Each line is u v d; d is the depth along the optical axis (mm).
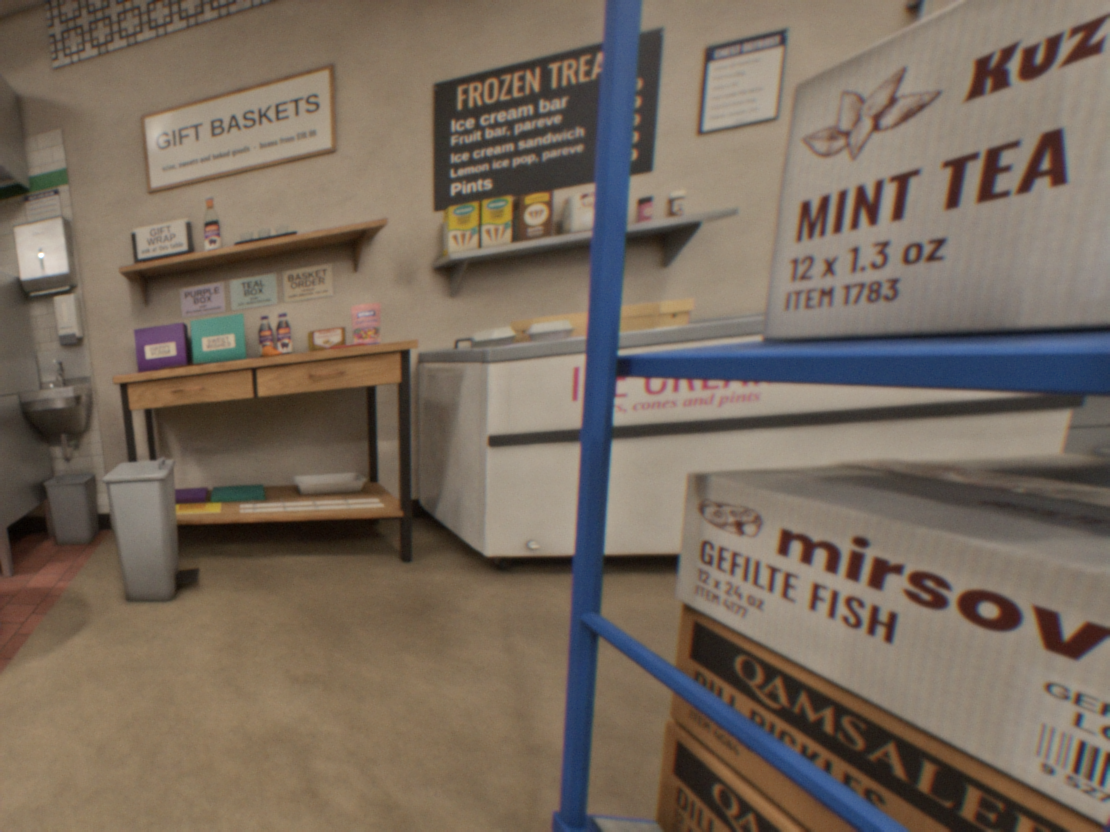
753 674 484
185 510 2280
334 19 2108
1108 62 269
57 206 2553
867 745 396
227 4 2184
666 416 1527
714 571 510
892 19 1714
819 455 1455
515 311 2163
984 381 271
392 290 2264
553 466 1630
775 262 445
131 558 1866
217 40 2232
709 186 1922
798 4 1763
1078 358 241
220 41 2230
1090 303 281
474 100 2041
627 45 468
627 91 474
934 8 1686
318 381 1888
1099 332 278
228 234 2388
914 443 1397
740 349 434
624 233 499
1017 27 300
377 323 2075
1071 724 293
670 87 1891
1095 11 272
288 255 2342
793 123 423
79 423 2575
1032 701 307
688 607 554
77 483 2573
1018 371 259
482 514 1740
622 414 1553
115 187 2474
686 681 452
